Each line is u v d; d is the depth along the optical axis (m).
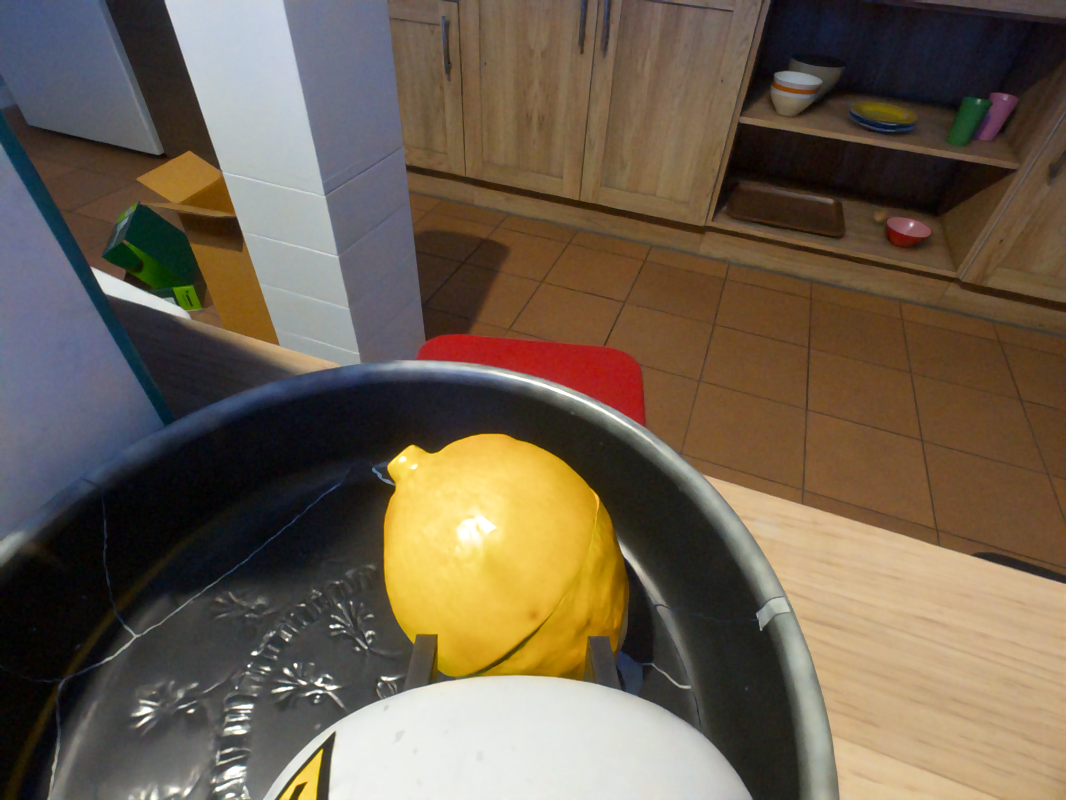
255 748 0.148
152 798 0.139
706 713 0.158
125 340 0.167
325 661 0.165
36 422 0.152
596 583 0.135
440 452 0.148
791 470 1.443
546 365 0.684
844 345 1.838
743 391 1.650
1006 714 0.176
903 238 1.936
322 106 0.856
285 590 0.179
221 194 1.572
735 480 1.409
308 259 1.018
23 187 0.133
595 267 2.101
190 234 1.481
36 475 0.157
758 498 0.231
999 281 1.835
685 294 2.003
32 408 0.150
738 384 1.671
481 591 0.124
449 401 0.205
